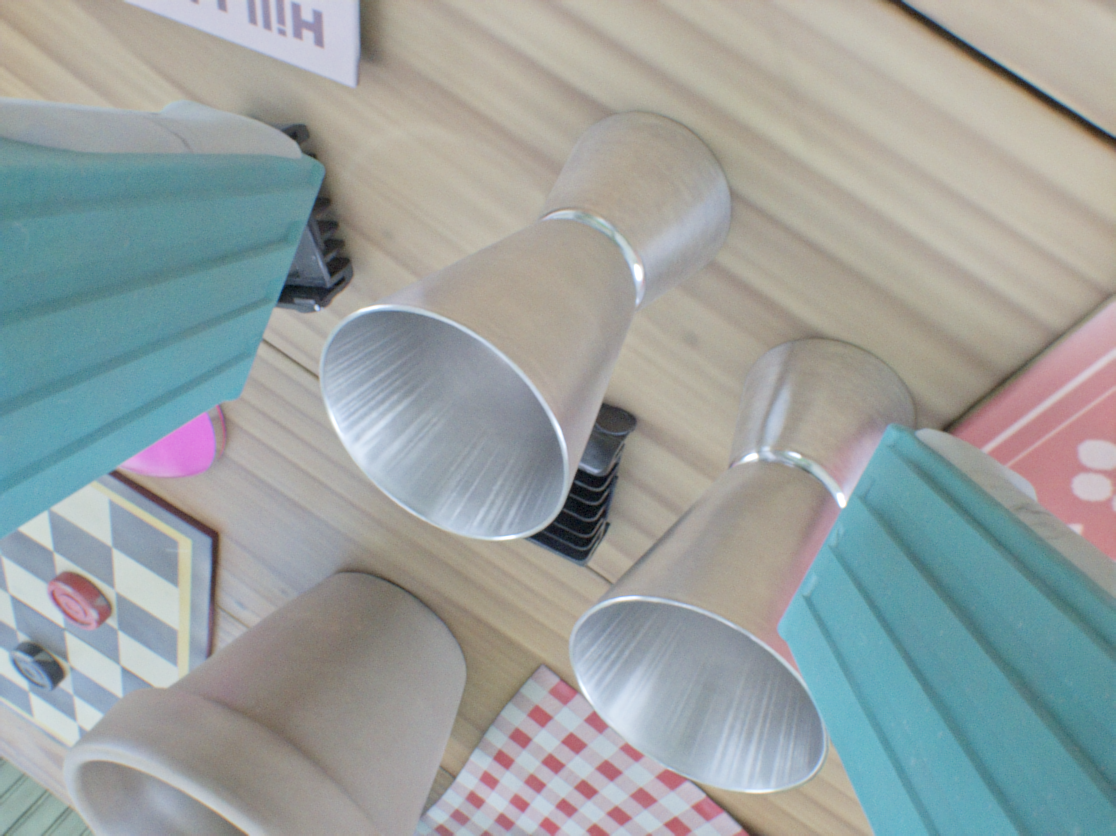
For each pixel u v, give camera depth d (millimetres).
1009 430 215
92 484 415
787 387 221
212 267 77
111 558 447
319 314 300
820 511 196
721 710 201
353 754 310
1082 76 176
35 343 54
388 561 360
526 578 329
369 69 241
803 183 209
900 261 210
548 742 378
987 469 89
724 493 197
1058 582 67
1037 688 65
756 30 196
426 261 268
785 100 201
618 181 202
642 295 202
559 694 356
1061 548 72
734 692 202
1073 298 198
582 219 197
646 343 251
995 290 204
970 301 208
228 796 279
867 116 196
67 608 477
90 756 300
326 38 230
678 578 172
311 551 379
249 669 320
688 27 201
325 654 329
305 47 234
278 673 319
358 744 313
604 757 366
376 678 330
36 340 54
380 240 272
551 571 321
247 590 418
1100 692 59
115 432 72
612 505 291
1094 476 212
